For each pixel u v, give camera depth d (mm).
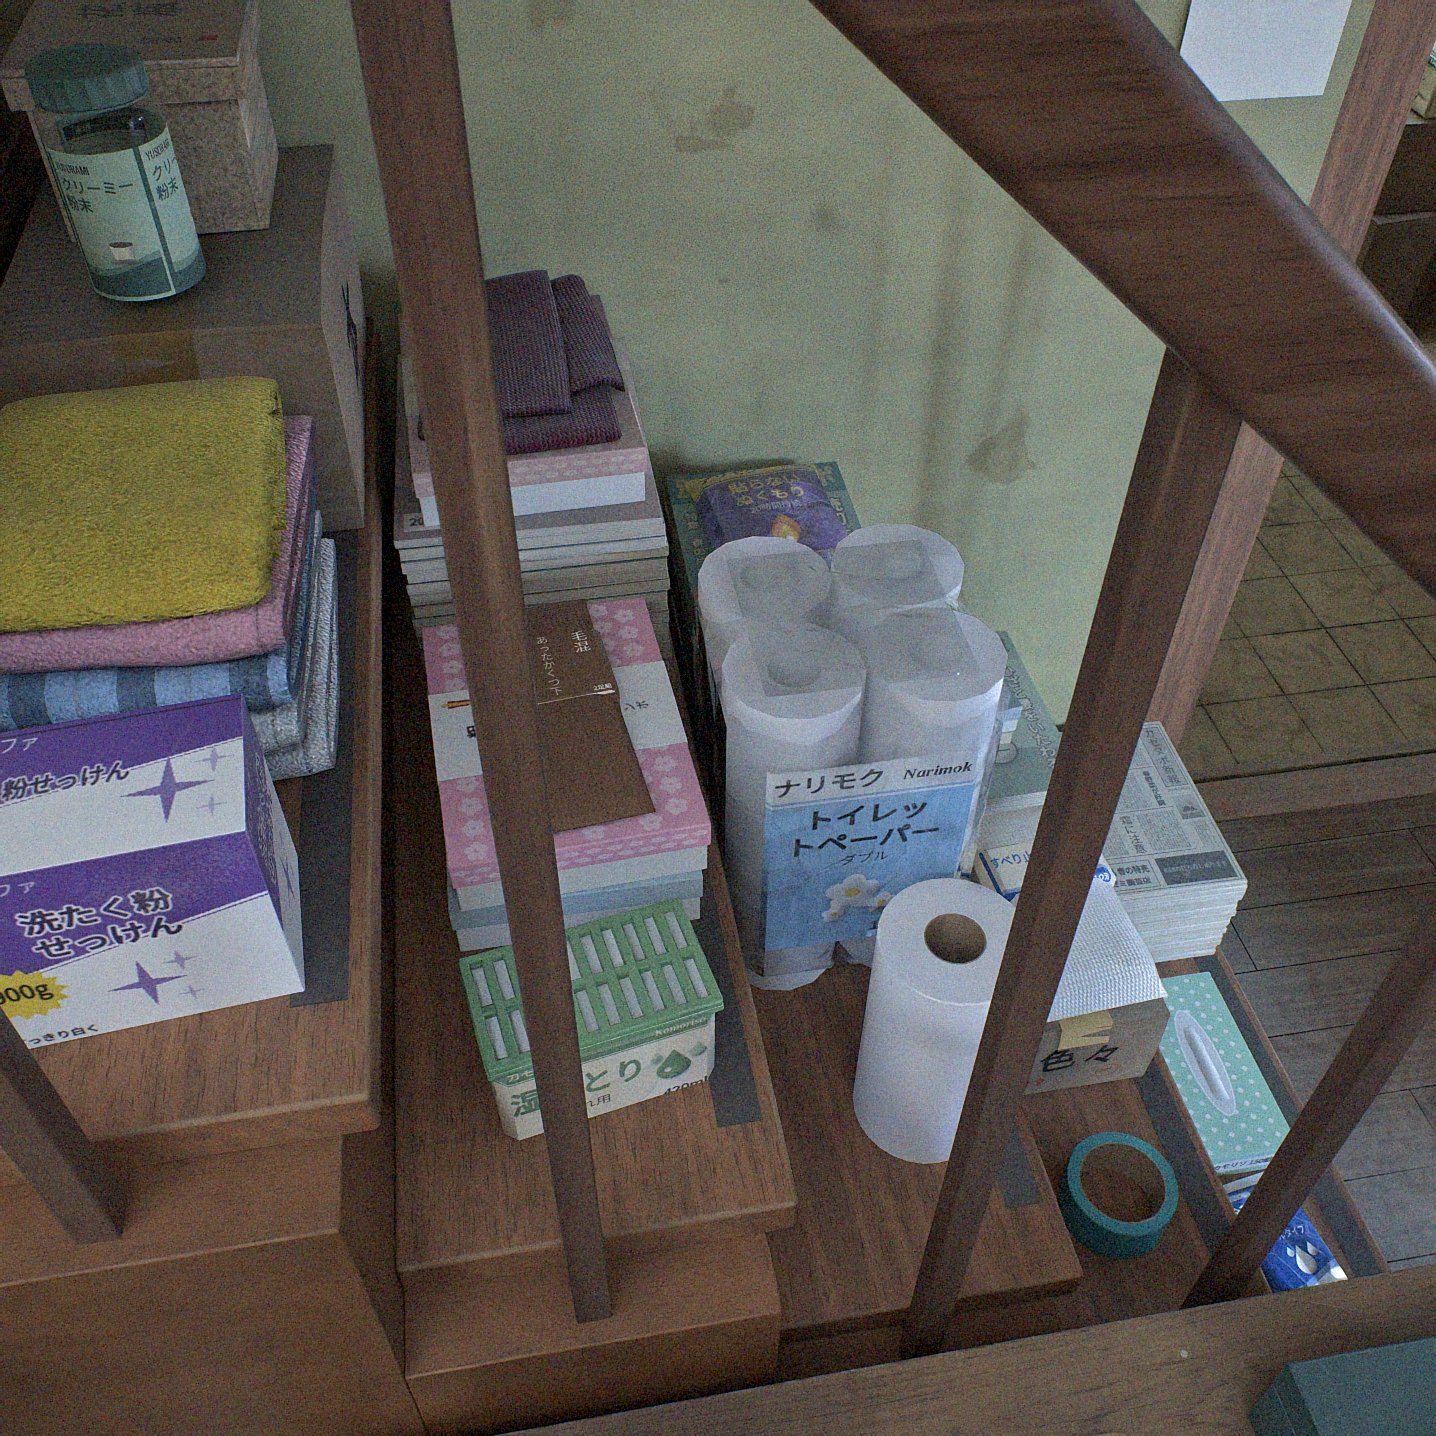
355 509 989
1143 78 329
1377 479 435
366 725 860
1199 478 439
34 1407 743
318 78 1084
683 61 1123
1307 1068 1821
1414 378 409
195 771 652
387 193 330
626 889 958
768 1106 894
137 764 654
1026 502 1520
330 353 908
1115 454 1494
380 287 1214
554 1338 822
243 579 716
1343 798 2163
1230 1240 960
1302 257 372
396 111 317
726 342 1313
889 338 1342
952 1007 922
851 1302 1002
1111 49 323
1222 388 402
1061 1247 1033
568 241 1215
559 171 1169
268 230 977
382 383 1280
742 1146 874
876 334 1336
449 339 359
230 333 879
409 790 1089
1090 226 354
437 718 1000
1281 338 390
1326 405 410
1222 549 1705
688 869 964
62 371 875
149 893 638
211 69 888
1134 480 457
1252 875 2054
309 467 846
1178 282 371
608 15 1089
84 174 807
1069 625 1670
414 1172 859
